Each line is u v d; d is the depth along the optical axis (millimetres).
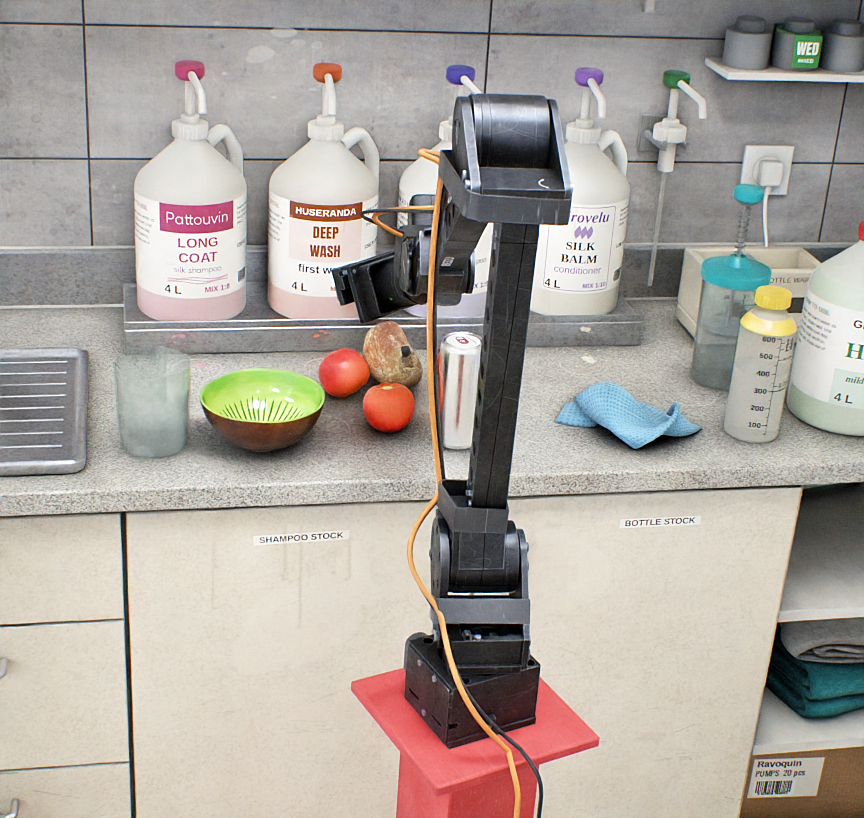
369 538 1938
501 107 1250
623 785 2208
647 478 1953
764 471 1983
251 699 2015
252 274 2362
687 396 2165
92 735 1993
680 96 2388
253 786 2081
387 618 1998
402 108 2312
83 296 2327
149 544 1882
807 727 2297
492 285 1252
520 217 1210
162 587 1913
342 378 2057
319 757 2080
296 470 1890
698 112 2405
